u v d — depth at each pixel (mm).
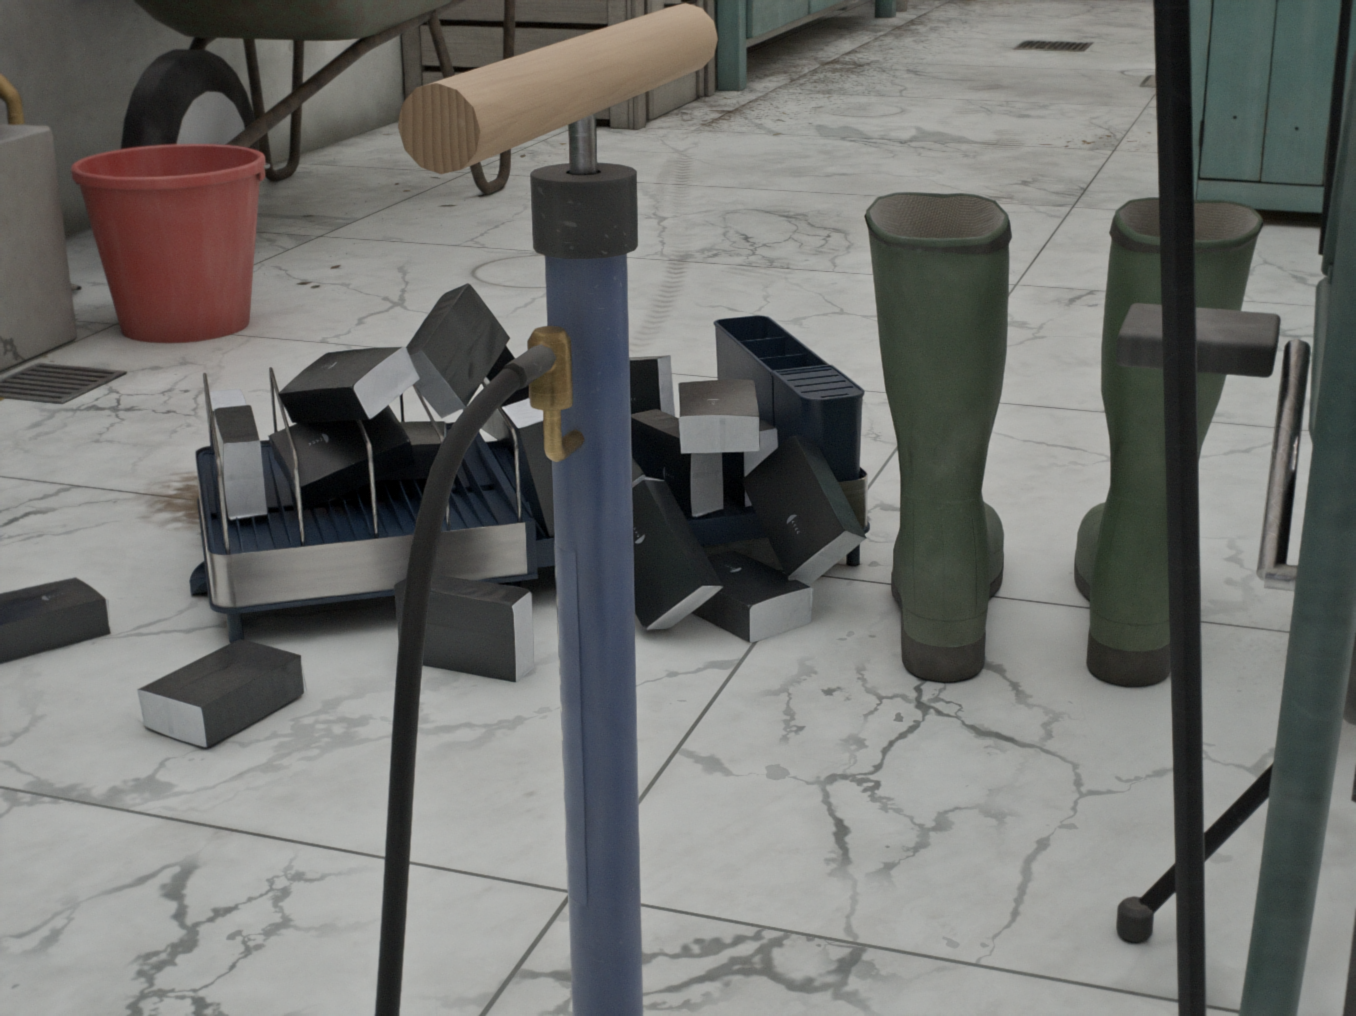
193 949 1260
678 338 2647
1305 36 3148
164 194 2549
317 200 3573
